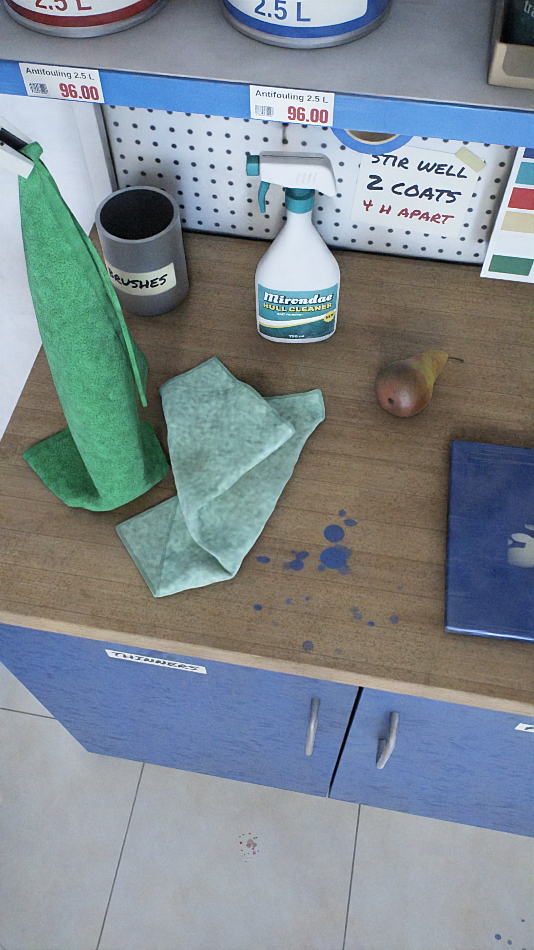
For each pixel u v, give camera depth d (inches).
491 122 25.14
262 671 35.02
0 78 27.04
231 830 61.80
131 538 35.48
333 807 62.56
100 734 54.40
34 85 27.01
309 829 61.76
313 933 58.12
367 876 60.02
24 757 64.88
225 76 25.88
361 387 39.83
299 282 37.59
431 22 27.33
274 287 37.94
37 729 66.03
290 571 34.67
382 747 41.19
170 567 34.37
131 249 38.49
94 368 30.18
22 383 63.51
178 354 41.11
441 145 38.44
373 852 60.87
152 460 37.09
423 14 27.60
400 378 36.78
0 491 36.98
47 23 26.91
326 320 39.99
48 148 43.18
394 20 27.43
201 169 42.24
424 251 44.22
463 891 59.40
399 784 50.35
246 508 35.61
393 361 40.67
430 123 25.55
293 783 56.83
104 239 38.80
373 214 42.66
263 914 58.80
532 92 25.20
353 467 37.39
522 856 60.57
